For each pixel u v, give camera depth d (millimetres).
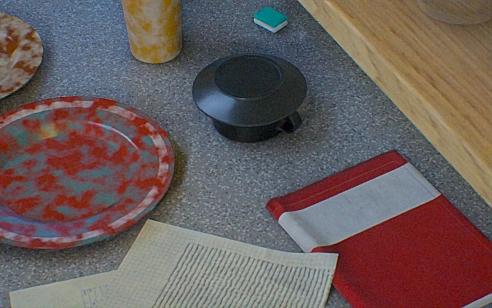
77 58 1527
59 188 1347
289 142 1402
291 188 1346
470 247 1266
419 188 1332
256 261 1266
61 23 1582
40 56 1502
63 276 1258
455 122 815
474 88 841
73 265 1269
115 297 1233
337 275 1232
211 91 1384
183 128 1424
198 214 1320
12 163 1379
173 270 1259
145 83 1487
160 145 1375
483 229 1292
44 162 1379
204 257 1271
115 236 1298
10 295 1240
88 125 1413
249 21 1575
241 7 1598
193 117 1438
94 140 1405
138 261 1270
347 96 1459
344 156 1382
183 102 1459
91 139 1406
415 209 1309
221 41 1545
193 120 1434
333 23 922
